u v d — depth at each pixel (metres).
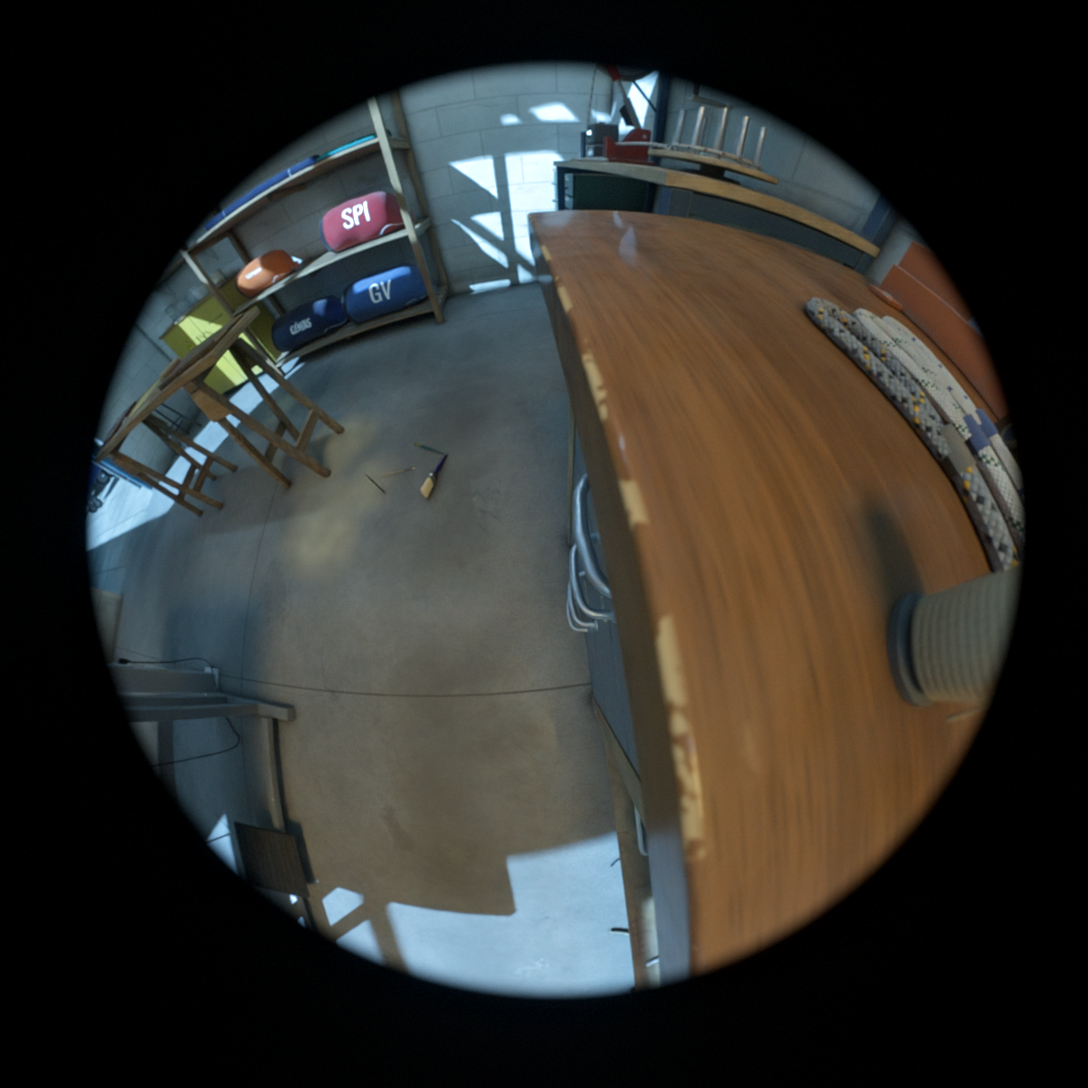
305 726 0.742
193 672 0.670
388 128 0.659
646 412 0.072
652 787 0.056
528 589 0.952
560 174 0.743
